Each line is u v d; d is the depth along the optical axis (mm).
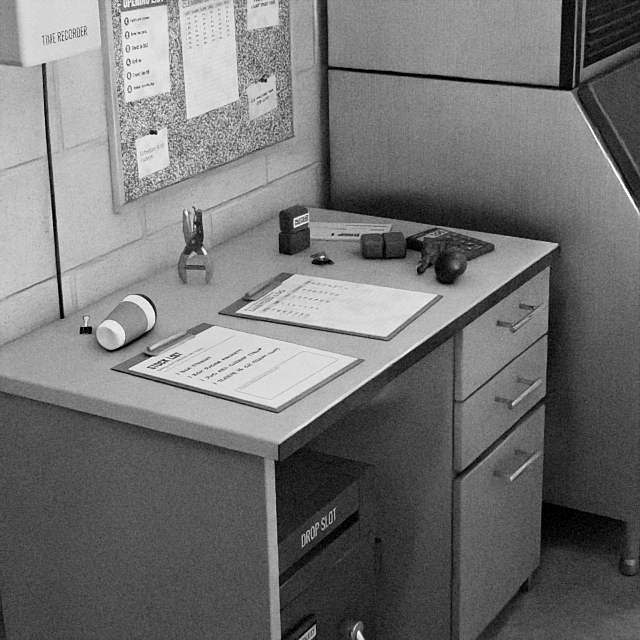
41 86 2319
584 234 2824
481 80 2865
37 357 2266
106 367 2221
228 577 2100
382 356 2238
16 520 2306
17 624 2385
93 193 2474
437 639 2695
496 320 2582
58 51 2148
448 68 2867
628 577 3059
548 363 2954
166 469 2098
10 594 2371
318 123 3084
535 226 2874
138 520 2161
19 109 2283
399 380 2559
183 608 2168
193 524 2103
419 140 2951
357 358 2225
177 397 2107
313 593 2331
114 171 2496
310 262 2681
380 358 2231
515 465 2779
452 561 2627
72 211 2434
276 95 2898
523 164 2846
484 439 2622
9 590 2369
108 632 2273
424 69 2895
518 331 2682
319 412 2048
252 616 2099
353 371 2184
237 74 2767
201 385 2133
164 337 2336
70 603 2300
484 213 2925
